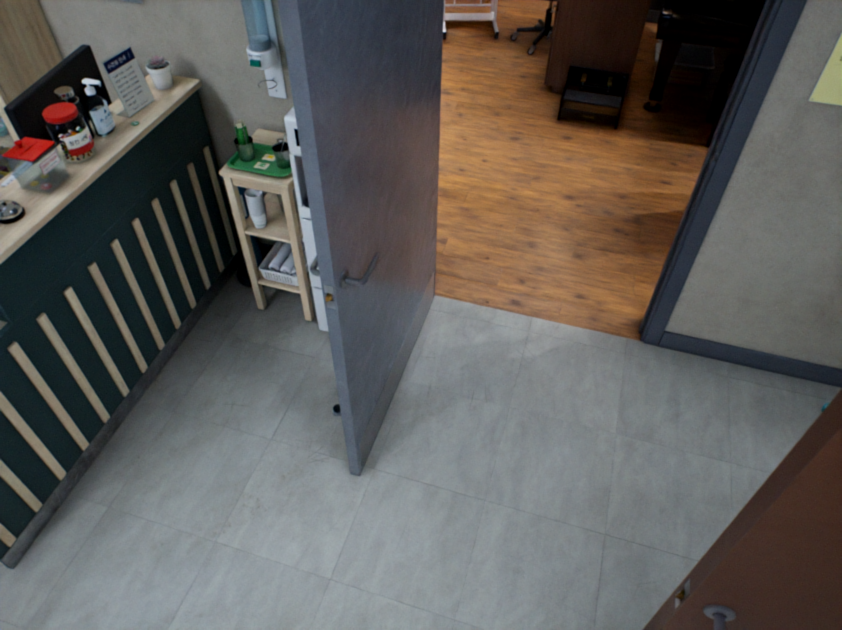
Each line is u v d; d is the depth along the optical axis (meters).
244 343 2.937
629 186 3.795
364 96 1.606
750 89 2.026
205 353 2.895
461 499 2.412
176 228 2.705
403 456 2.537
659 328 2.855
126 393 2.605
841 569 0.954
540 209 3.637
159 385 2.770
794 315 2.603
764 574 1.030
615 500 2.413
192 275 2.902
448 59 4.919
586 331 3.000
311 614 2.126
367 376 2.244
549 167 3.926
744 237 2.418
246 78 2.583
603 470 2.500
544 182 3.817
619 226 3.536
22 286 1.994
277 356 2.885
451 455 2.542
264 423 2.640
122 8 2.523
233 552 2.268
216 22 2.442
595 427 2.636
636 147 4.085
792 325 2.641
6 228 1.937
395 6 1.679
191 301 2.920
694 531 2.331
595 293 3.174
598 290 3.189
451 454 2.545
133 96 2.378
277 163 2.488
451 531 2.326
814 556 0.951
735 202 2.328
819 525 0.894
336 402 2.714
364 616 2.123
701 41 3.662
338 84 1.432
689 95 4.554
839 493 0.832
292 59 1.255
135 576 2.208
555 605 2.150
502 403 2.715
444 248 3.401
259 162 2.525
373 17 1.546
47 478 2.290
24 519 2.225
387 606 2.145
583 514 2.374
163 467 2.498
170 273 2.735
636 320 3.050
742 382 2.799
